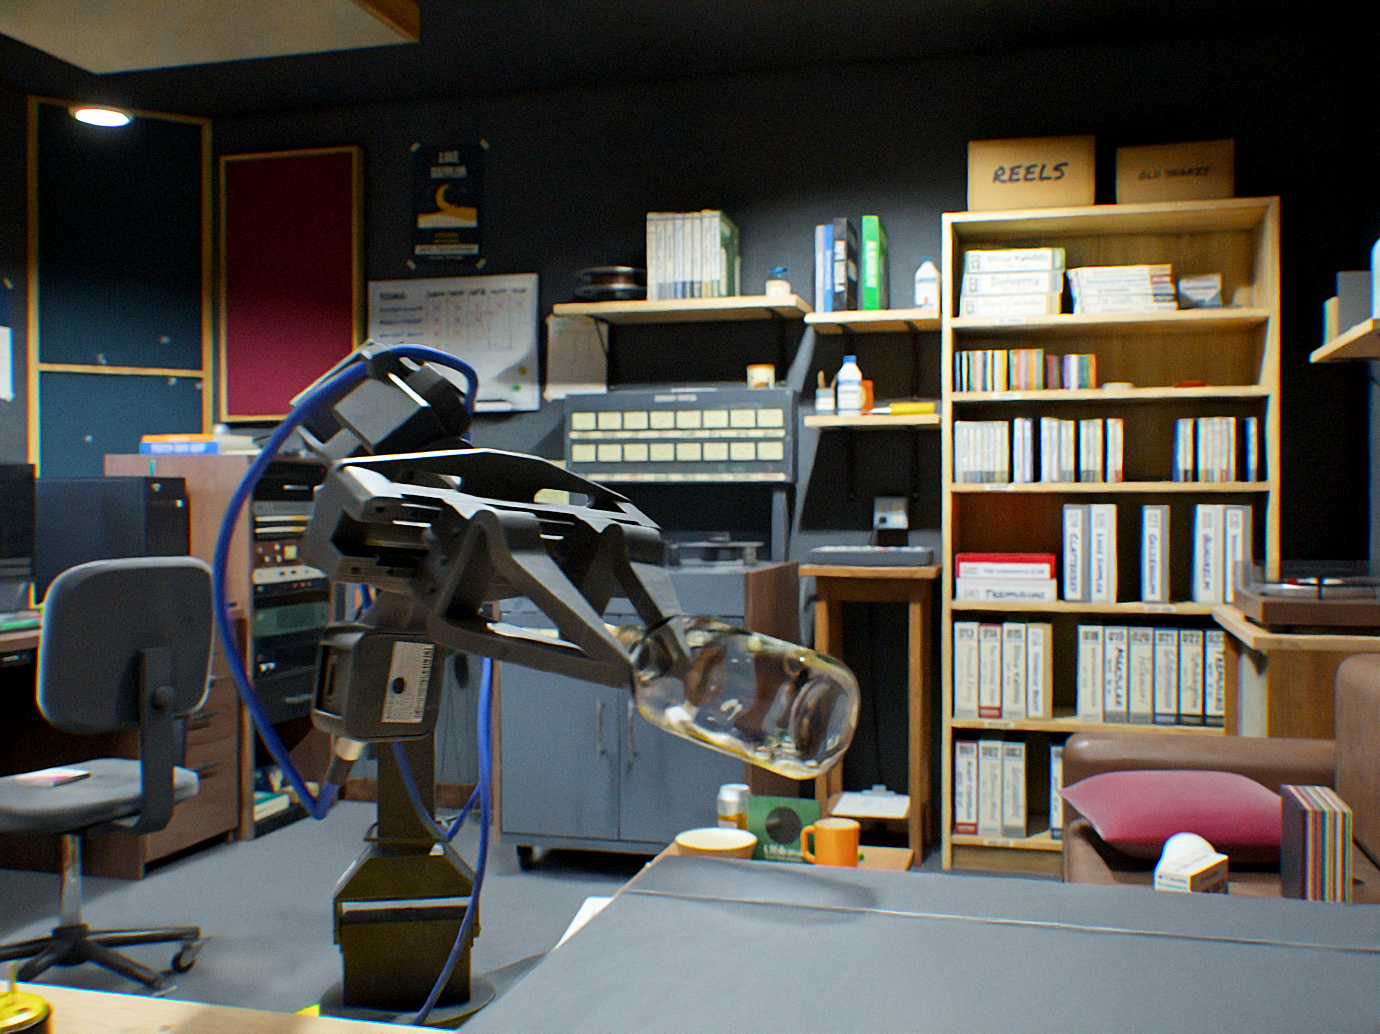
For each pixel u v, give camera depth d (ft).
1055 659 13.984
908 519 14.445
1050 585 12.939
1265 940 1.154
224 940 11.020
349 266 15.908
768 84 14.782
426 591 1.578
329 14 10.851
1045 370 13.977
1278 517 13.498
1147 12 13.068
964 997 1.022
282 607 14.882
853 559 13.327
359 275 15.932
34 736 13.032
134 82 15.196
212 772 13.732
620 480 14.545
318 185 16.001
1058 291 12.872
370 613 1.798
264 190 16.188
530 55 14.328
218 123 16.549
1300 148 13.406
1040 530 14.008
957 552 14.036
